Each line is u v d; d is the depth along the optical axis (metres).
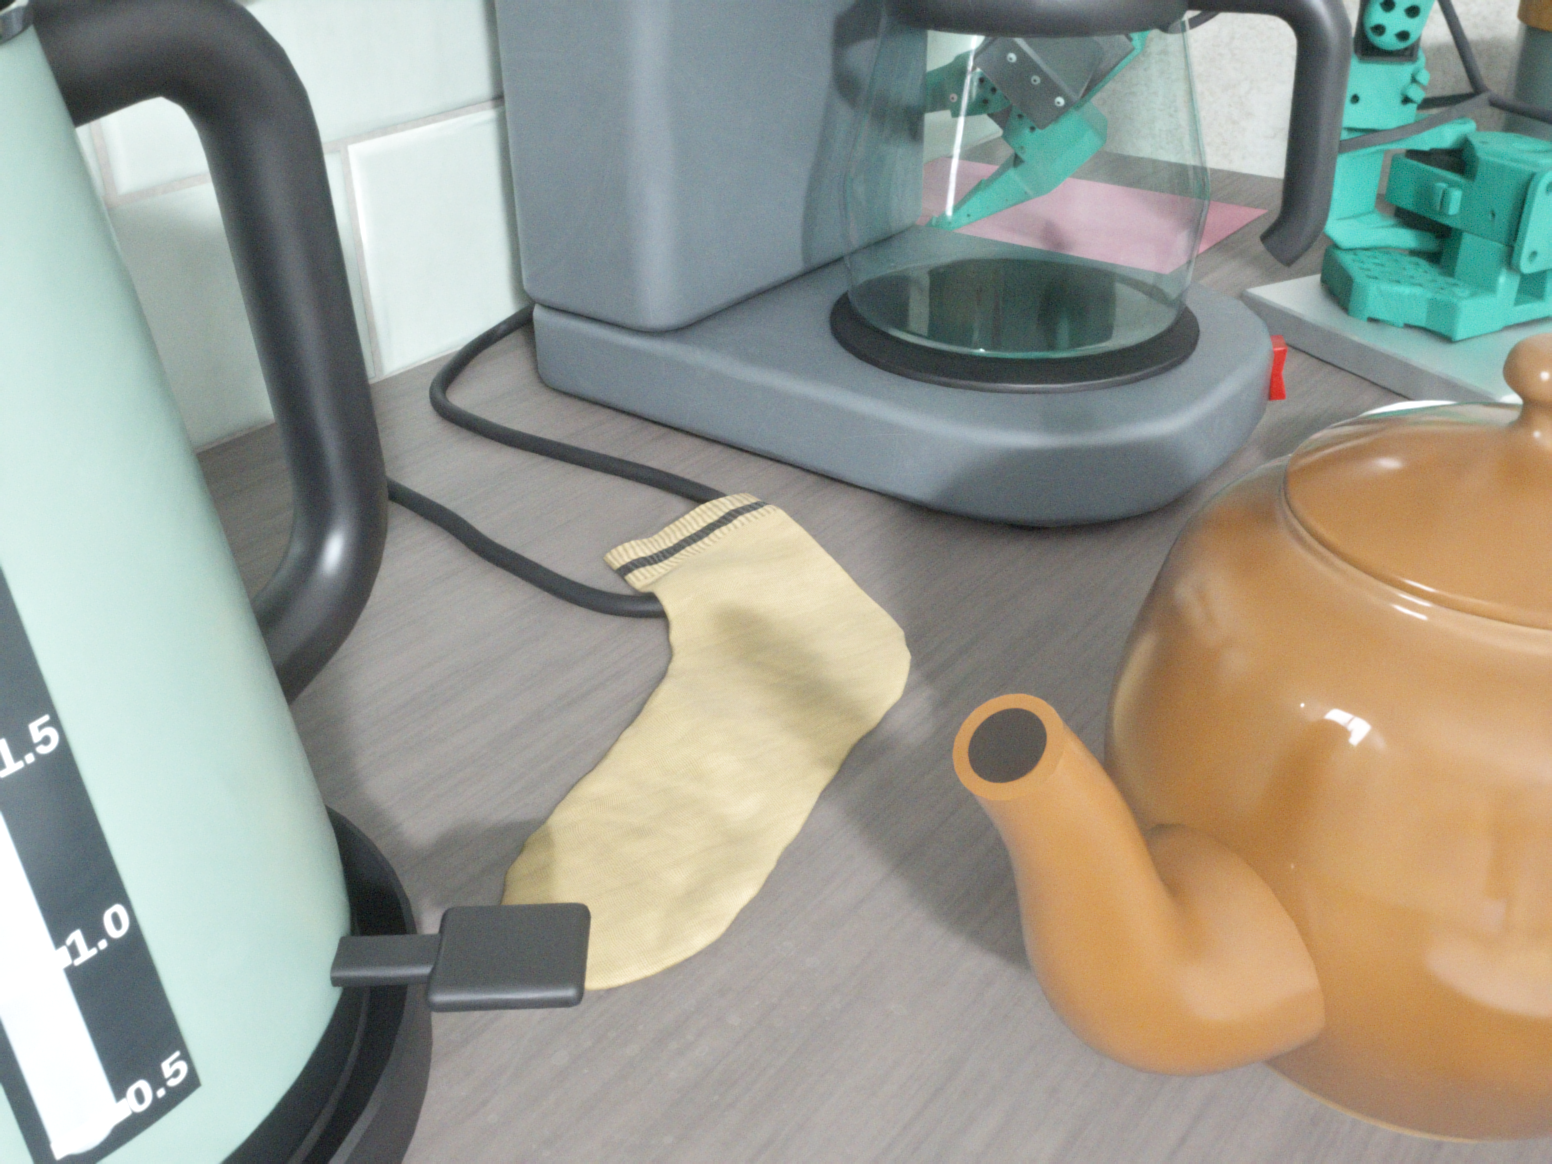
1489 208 0.607
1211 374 0.525
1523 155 0.597
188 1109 0.244
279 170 0.305
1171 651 0.280
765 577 0.473
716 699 0.423
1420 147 0.640
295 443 0.340
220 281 0.567
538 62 0.540
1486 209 0.609
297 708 0.429
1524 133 0.703
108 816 0.223
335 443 0.340
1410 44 0.617
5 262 0.199
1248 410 0.541
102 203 0.233
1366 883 0.245
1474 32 0.874
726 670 0.438
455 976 0.279
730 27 0.537
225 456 0.580
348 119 0.590
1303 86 0.494
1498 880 0.235
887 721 0.418
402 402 0.623
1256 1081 0.306
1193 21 0.670
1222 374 0.525
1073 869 0.225
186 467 0.246
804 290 0.610
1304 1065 0.282
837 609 0.467
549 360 0.604
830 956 0.339
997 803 0.214
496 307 0.683
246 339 0.583
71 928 0.220
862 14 0.598
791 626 0.458
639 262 0.551
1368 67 0.617
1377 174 0.659
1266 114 0.969
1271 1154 0.290
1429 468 0.261
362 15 0.581
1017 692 0.429
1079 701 0.425
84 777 0.218
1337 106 0.495
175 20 0.273
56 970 0.219
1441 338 0.620
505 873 0.366
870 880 0.361
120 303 0.228
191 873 0.239
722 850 0.368
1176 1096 0.303
